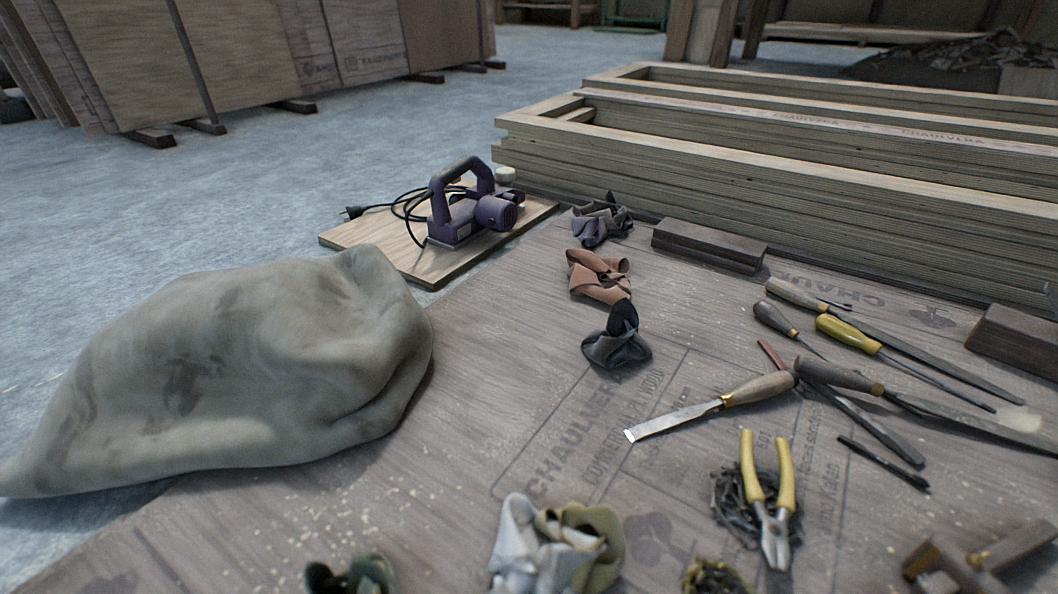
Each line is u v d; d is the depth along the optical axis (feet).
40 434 1.827
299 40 7.152
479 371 2.331
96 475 1.787
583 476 1.845
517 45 13.736
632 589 1.508
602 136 3.830
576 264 2.922
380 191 4.557
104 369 1.862
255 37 6.592
